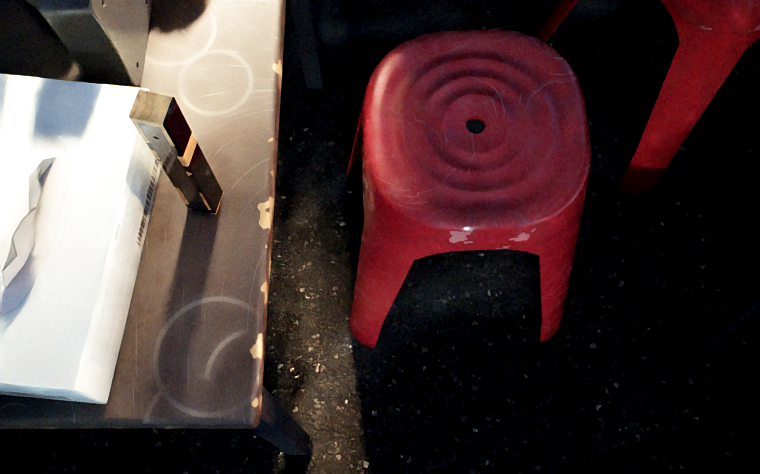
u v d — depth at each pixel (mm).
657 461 1258
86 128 575
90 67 620
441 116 972
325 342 1329
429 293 1357
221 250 607
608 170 1433
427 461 1261
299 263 1378
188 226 614
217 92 655
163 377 574
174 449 1273
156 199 622
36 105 582
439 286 1361
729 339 1323
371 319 1224
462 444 1269
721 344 1321
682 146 1447
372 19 1551
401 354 1321
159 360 578
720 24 1064
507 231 930
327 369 1313
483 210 927
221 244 608
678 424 1277
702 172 1429
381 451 1267
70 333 523
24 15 682
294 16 1267
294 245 1390
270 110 649
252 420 564
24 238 530
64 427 574
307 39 1326
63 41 590
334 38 1537
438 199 936
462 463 1259
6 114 579
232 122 645
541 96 979
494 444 1269
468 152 954
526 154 955
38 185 530
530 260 1375
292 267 1376
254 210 618
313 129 1469
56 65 665
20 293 532
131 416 564
